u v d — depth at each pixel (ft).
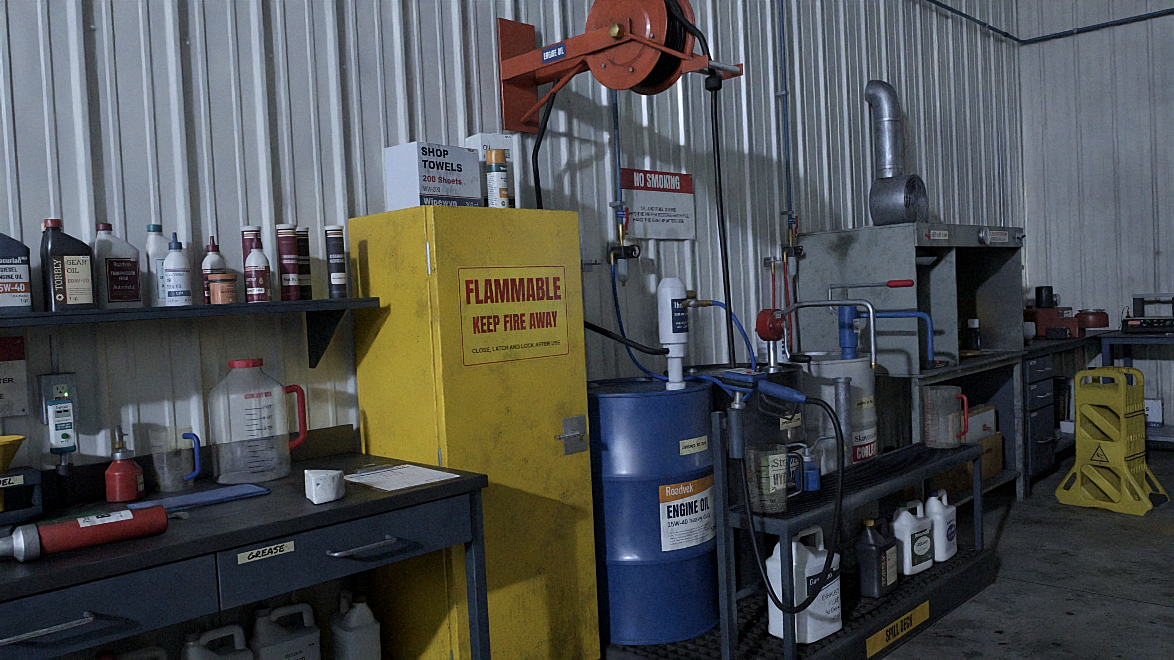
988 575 12.900
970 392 18.675
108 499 7.475
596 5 9.954
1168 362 21.659
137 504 7.167
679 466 10.206
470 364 8.744
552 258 9.520
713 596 10.609
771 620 10.242
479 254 8.832
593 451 10.261
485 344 8.877
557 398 9.561
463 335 8.687
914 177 17.444
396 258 8.904
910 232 14.193
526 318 9.256
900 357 14.449
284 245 8.437
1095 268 22.664
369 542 7.114
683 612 10.264
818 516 9.786
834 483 11.064
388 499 7.211
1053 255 23.361
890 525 12.213
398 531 7.304
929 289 15.598
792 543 10.055
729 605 9.070
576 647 9.739
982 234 15.740
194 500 7.231
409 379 8.882
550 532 9.479
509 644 9.073
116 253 7.627
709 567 10.531
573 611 9.710
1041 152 23.398
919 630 11.333
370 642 8.706
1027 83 23.524
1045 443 18.549
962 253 18.238
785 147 15.351
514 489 9.132
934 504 12.597
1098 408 16.761
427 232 8.520
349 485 7.729
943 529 12.549
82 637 5.640
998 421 18.306
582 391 9.825
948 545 12.640
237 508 7.030
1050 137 23.217
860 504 10.444
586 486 9.860
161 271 7.917
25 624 5.415
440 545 7.596
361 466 8.614
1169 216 21.437
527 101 11.356
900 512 12.123
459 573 8.638
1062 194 23.107
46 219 7.073
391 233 8.938
